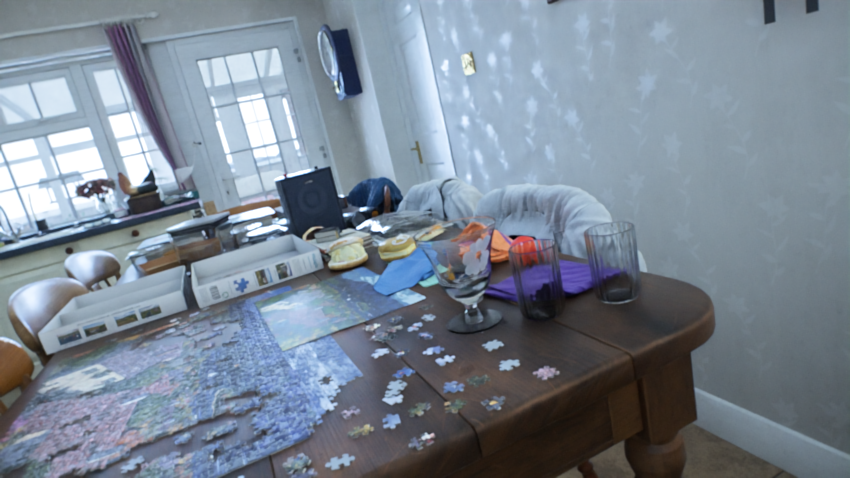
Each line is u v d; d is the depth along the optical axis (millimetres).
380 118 3335
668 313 630
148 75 3303
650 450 702
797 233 1105
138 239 2989
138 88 3262
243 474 504
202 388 726
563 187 1075
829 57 950
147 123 3328
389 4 3142
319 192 1663
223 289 1190
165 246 2086
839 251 1036
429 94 3005
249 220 2213
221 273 1510
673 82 1278
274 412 610
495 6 1858
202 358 846
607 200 1626
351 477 462
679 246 1416
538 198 1142
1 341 988
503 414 508
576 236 965
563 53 1609
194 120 3575
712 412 1458
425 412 539
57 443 657
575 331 642
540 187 1171
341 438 527
